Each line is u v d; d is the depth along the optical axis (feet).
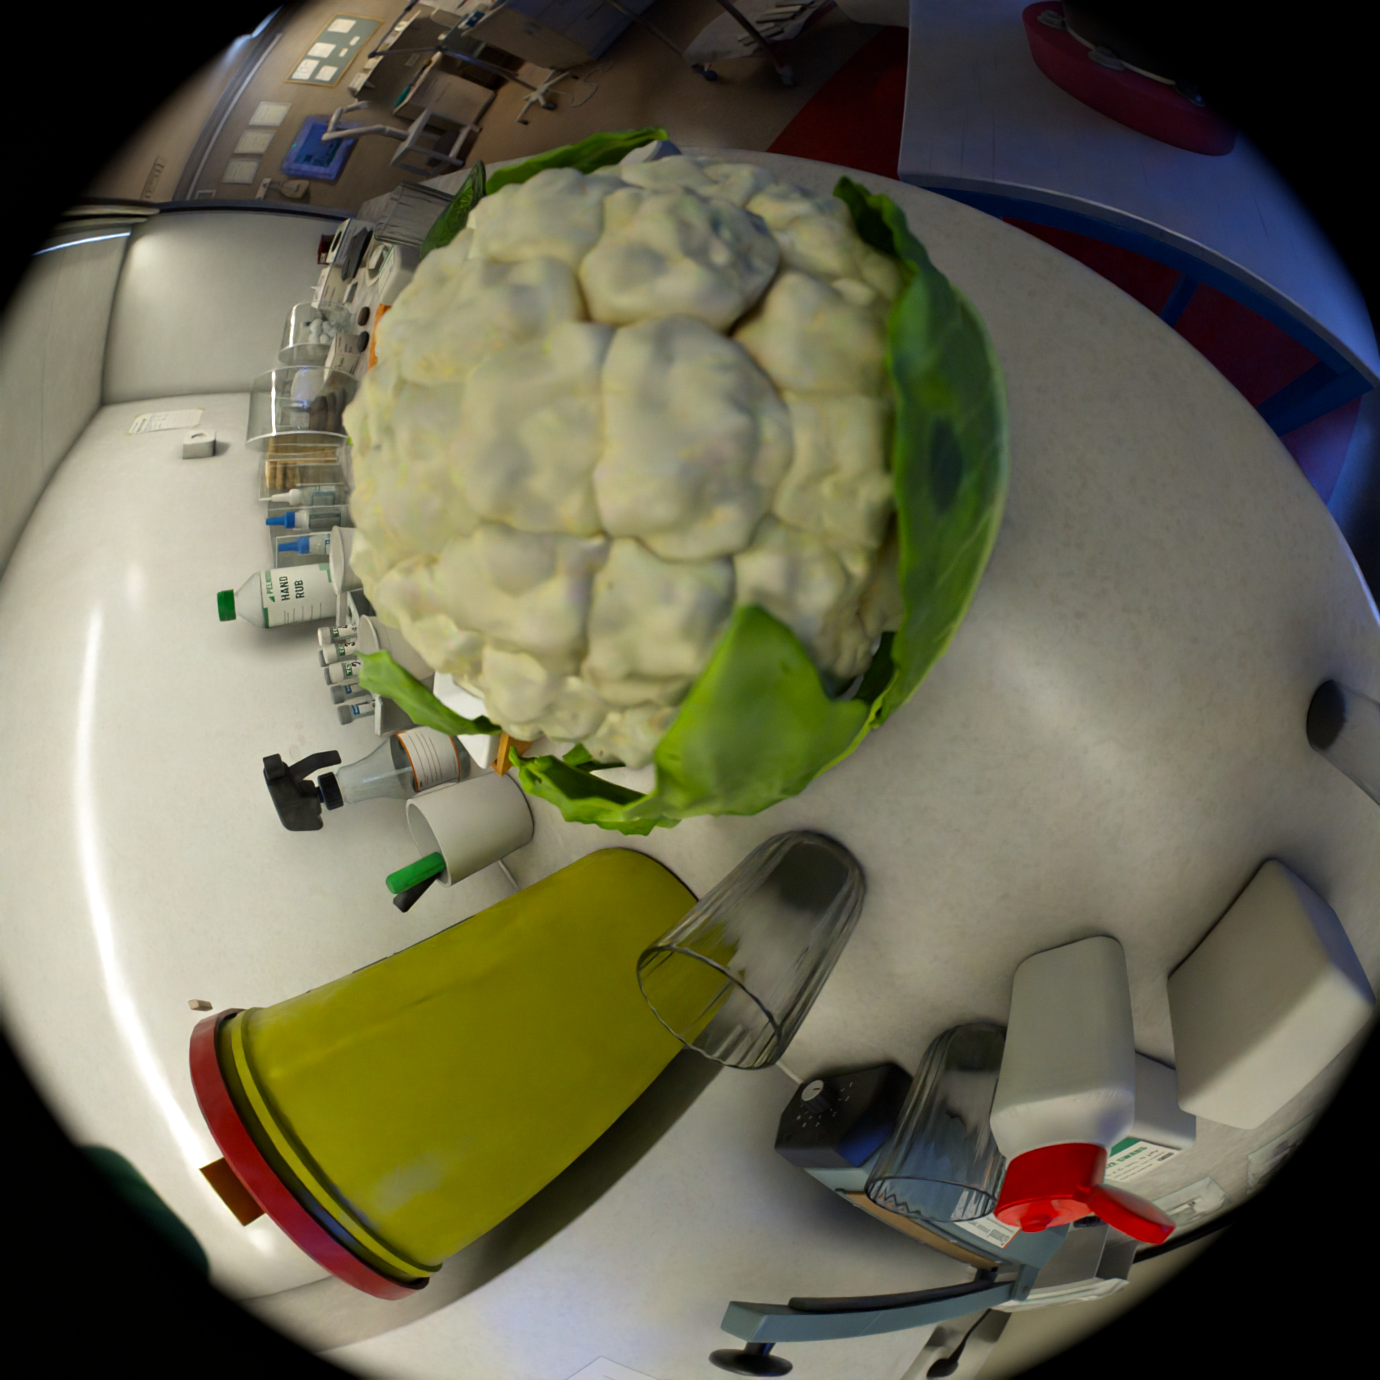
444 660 0.266
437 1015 0.482
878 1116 0.542
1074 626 0.426
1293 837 0.210
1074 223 0.401
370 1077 0.353
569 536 0.194
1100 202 0.298
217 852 0.846
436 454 0.188
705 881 0.863
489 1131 0.384
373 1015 0.440
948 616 0.278
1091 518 0.387
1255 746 0.270
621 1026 0.611
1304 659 0.205
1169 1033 0.315
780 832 0.736
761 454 0.183
